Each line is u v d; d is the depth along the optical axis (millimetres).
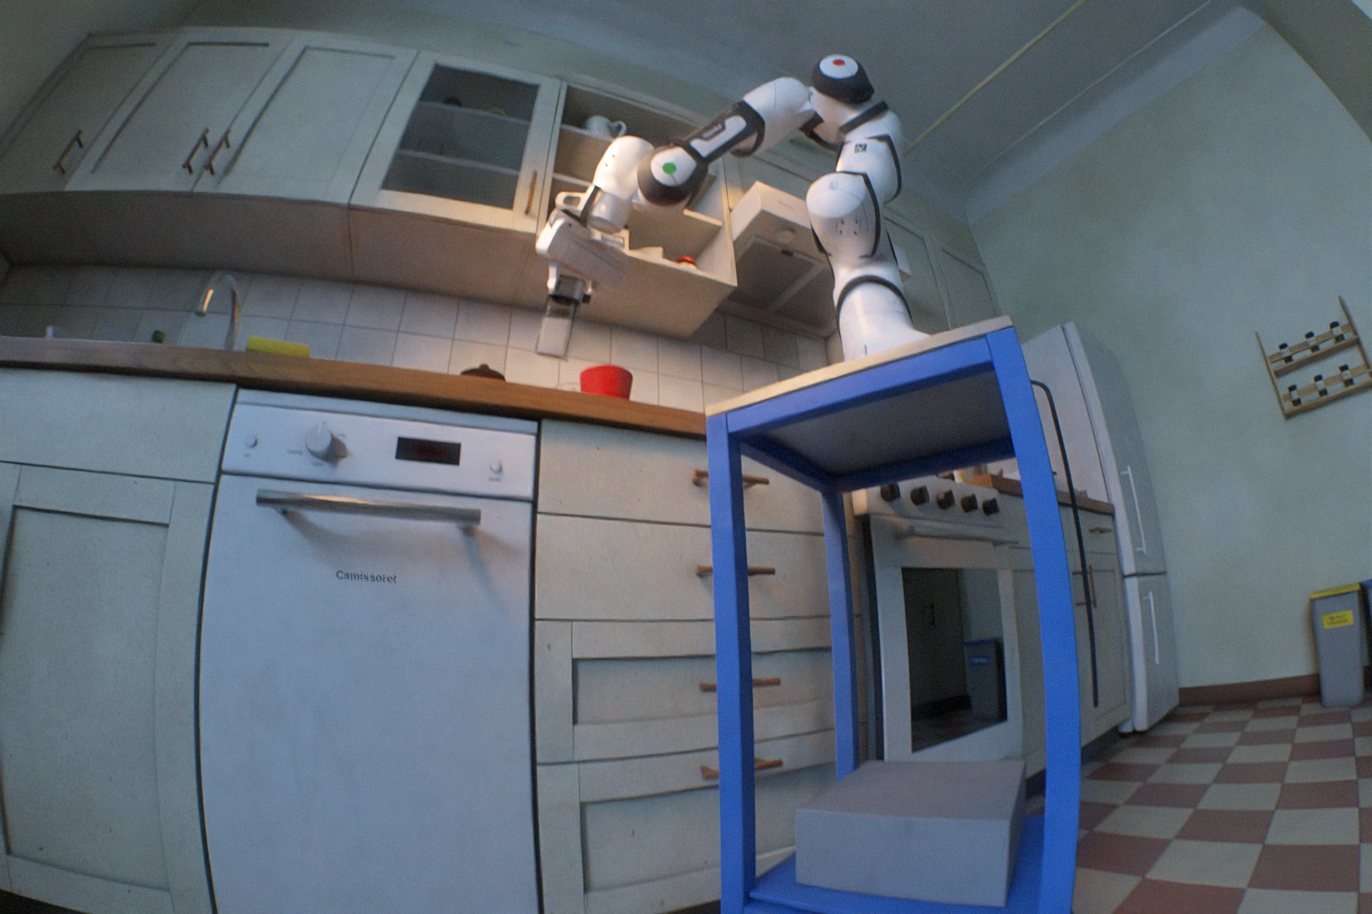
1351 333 1035
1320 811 490
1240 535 1538
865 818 510
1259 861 470
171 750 455
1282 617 1318
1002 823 419
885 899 466
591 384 901
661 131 1551
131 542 495
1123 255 2042
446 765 608
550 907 607
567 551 753
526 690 678
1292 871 392
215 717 494
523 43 1751
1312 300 1181
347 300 1234
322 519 616
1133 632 1506
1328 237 1053
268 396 615
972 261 2135
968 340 487
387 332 1266
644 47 2005
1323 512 1190
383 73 1094
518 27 1759
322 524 614
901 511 1022
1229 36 1168
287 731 532
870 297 710
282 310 1148
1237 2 1011
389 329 1269
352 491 641
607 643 745
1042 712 1179
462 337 1354
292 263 1128
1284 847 462
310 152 964
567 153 1402
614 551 783
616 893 650
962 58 1943
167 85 801
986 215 2849
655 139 1585
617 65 1941
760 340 1808
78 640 430
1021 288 2654
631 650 757
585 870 650
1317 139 967
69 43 612
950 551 1056
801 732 842
